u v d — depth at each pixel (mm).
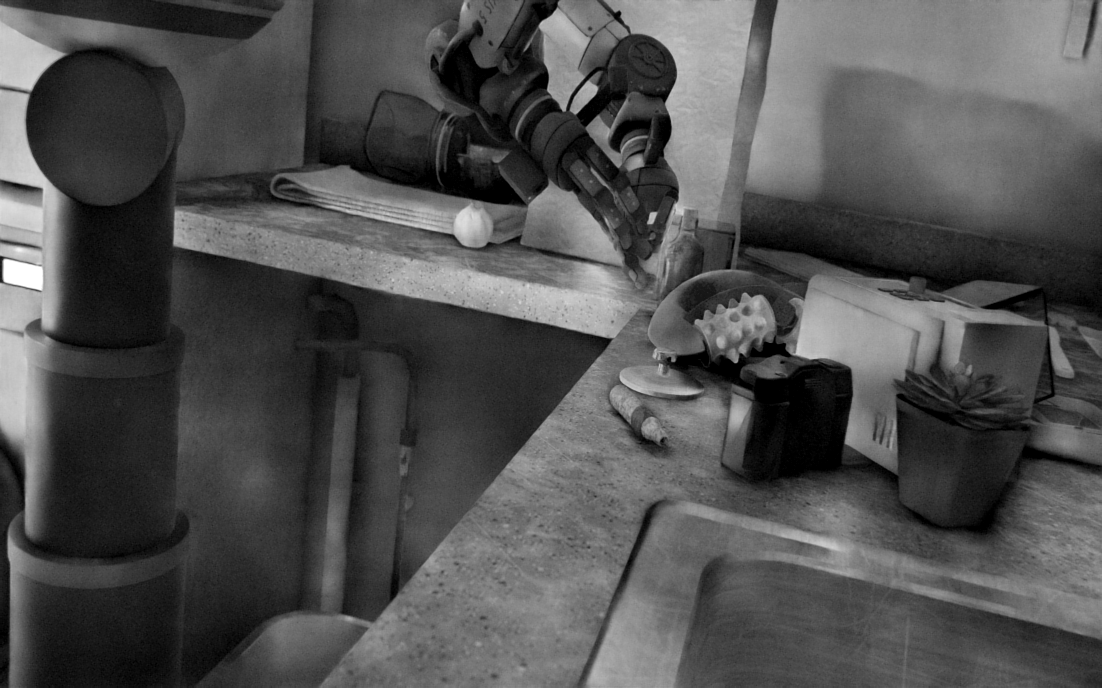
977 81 1575
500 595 478
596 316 1133
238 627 1775
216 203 1312
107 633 797
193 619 1622
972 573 570
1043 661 538
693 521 585
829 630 561
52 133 703
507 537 536
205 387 1548
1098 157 1555
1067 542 648
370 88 1801
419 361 1868
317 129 1837
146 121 716
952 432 618
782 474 679
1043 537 650
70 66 697
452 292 1167
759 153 1668
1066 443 807
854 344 760
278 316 1738
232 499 1683
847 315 768
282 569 1910
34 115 698
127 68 706
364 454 1926
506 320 1816
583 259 1327
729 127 1232
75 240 748
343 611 1994
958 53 1575
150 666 829
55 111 701
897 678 556
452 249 1258
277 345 1751
